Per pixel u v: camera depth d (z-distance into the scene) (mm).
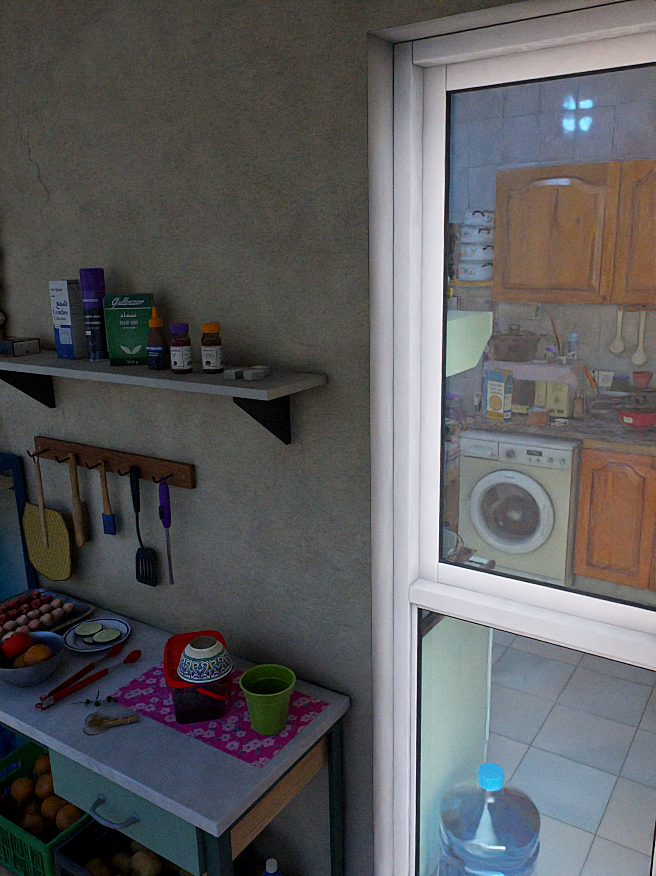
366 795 1726
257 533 1730
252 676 1586
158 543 1932
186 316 1701
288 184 1473
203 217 1609
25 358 1840
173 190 1639
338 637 1665
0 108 1892
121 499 1975
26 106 1837
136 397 1854
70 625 2017
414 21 1264
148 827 1438
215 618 1876
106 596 2107
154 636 1950
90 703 1667
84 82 1713
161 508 1795
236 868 1809
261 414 1515
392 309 1516
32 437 2132
